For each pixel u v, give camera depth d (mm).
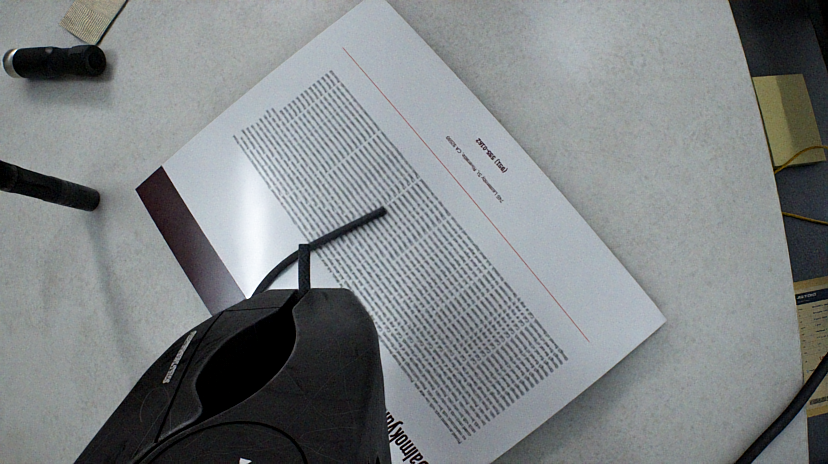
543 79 282
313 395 105
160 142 309
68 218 311
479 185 263
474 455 242
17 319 306
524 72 284
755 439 237
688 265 256
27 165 323
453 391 249
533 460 252
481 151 265
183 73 315
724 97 267
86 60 305
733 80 267
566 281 250
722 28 273
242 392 137
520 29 289
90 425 287
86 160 316
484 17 293
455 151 267
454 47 292
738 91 266
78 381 292
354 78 282
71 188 283
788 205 899
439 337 254
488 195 261
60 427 290
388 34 283
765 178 257
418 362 253
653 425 246
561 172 273
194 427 95
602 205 267
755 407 239
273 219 275
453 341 253
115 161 312
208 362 118
